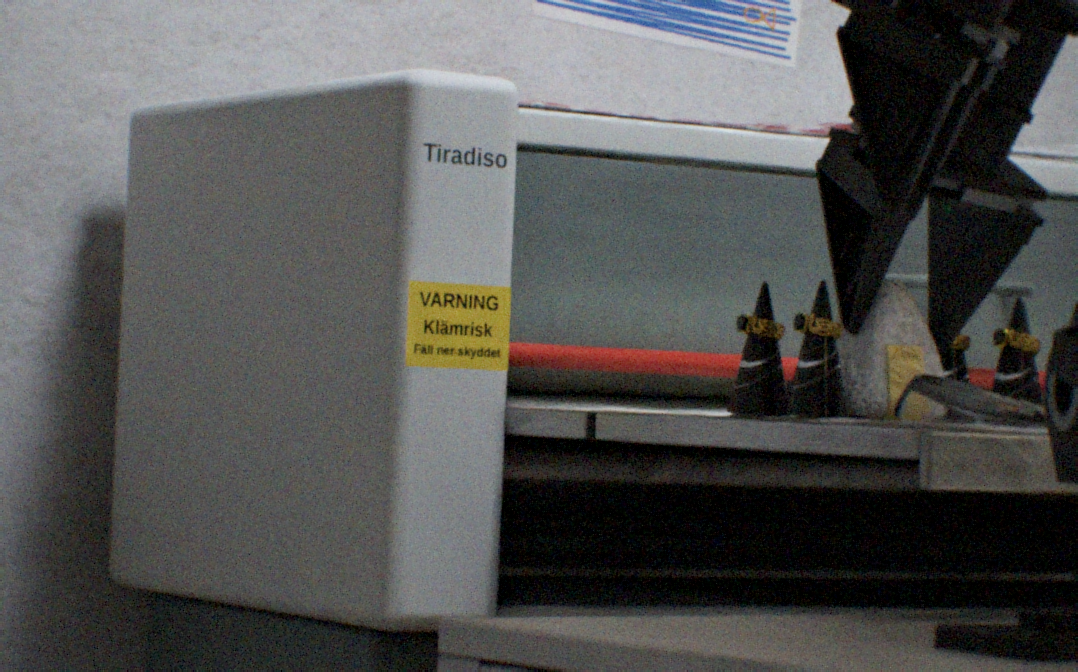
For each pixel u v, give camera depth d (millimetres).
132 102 2252
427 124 1872
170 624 2138
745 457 2221
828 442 1644
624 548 2184
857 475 2270
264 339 2008
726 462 2211
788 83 2554
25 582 2210
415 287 1867
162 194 2147
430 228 1873
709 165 2136
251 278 2028
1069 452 1416
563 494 2145
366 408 1891
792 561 2408
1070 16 1745
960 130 1694
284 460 1977
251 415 2018
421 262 1870
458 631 1439
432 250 1874
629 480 2169
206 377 2076
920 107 1628
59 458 2223
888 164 1634
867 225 1797
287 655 1993
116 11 2246
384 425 1871
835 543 2279
